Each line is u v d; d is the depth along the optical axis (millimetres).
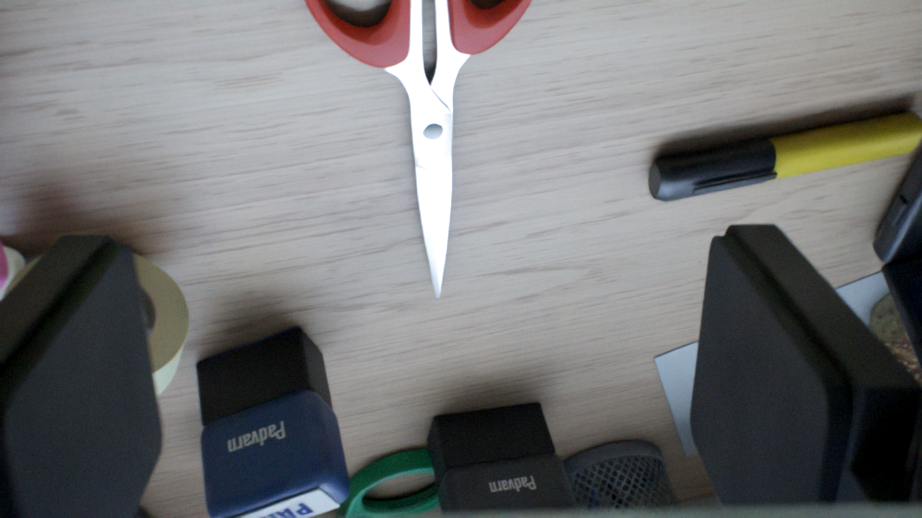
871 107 357
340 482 346
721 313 110
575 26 286
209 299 347
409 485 527
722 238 110
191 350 370
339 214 327
